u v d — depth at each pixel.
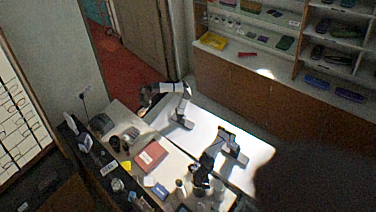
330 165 0.231
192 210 1.686
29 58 1.953
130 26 3.844
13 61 1.684
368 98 1.918
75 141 2.034
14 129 1.973
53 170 2.101
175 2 2.971
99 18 4.993
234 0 2.357
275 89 2.310
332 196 0.211
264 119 2.586
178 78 3.536
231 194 1.710
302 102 2.165
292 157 0.239
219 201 1.694
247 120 2.855
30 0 1.835
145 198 1.599
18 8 1.794
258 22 2.438
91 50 2.335
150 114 3.195
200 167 1.580
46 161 2.179
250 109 2.669
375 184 0.216
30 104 2.006
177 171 1.902
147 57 3.821
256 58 2.483
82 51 2.270
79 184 2.163
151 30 3.368
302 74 2.225
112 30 4.740
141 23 3.512
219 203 1.685
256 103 2.565
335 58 1.937
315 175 0.225
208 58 2.784
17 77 1.872
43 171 2.113
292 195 0.214
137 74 3.800
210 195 1.732
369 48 1.686
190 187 1.798
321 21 1.927
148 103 2.118
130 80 3.734
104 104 2.648
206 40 2.844
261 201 0.212
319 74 2.188
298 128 2.323
